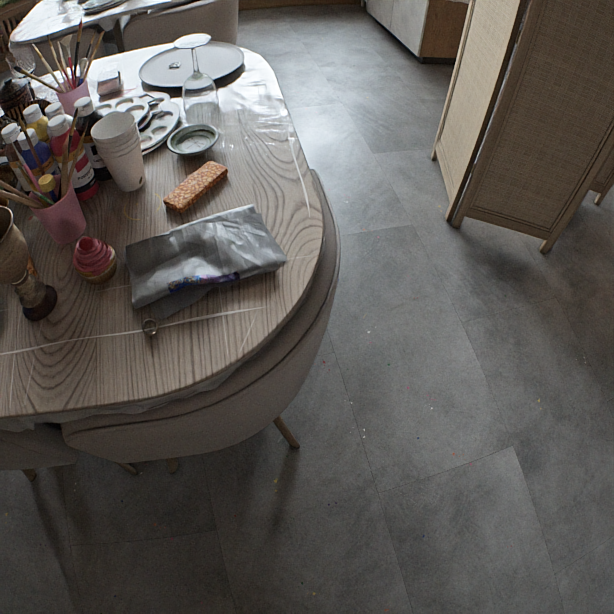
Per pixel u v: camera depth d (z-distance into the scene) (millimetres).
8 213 439
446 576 987
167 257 591
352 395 1286
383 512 1097
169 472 1141
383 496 1122
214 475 1148
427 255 1578
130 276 588
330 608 950
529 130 1187
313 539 1057
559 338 1392
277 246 619
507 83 1074
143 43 1373
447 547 1034
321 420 1243
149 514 1076
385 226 1650
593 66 903
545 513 1065
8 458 607
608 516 1032
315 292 617
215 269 581
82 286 582
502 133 1237
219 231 606
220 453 1184
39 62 1315
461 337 1394
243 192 682
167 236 600
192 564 1007
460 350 1368
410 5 2218
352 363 1342
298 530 1070
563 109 1071
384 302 1463
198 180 677
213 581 984
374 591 974
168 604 938
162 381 509
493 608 920
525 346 1375
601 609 856
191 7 1311
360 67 2383
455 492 1121
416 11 2181
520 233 1659
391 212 1692
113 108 776
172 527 1061
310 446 1201
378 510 1100
